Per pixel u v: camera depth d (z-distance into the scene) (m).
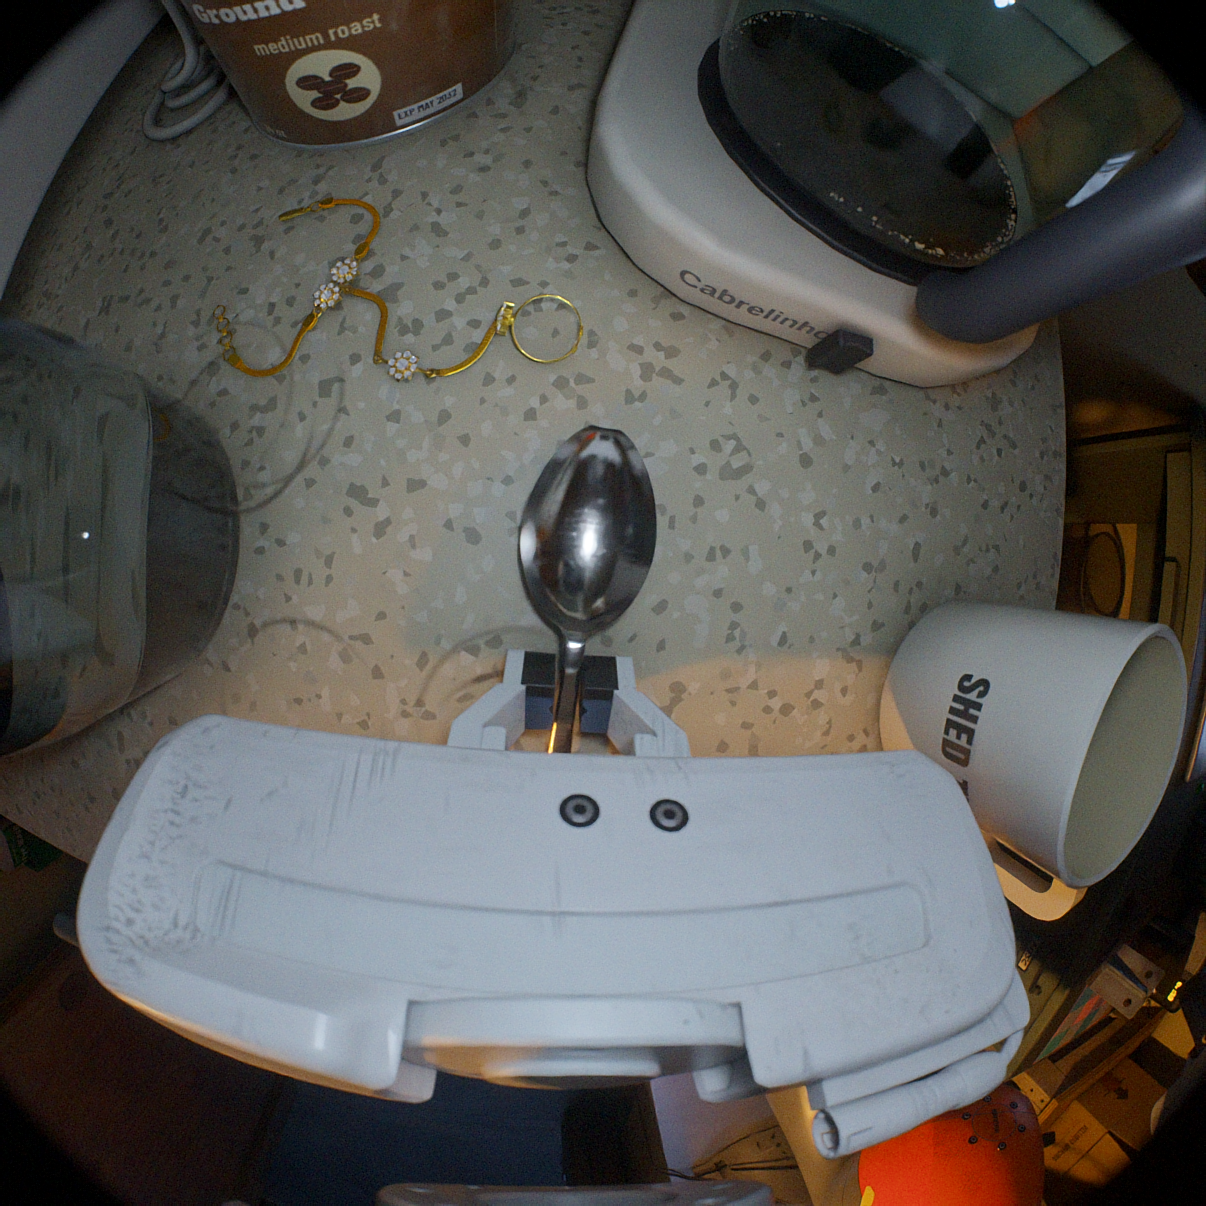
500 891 0.083
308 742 0.103
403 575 0.161
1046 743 0.101
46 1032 0.280
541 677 0.145
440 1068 0.073
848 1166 0.224
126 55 0.094
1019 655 0.123
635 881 0.088
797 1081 0.057
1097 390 0.556
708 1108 0.555
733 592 0.174
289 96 0.106
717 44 0.114
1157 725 0.109
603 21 0.146
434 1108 1.161
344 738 0.107
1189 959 0.439
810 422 0.172
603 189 0.135
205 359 0.144
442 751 0.109
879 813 0.103
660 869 0.090
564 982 0.072
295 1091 1.078
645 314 0.162
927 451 0.179
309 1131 1.124
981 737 0.125
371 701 0.163
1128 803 0.111
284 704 0.159
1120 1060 0.437
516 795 0.101
